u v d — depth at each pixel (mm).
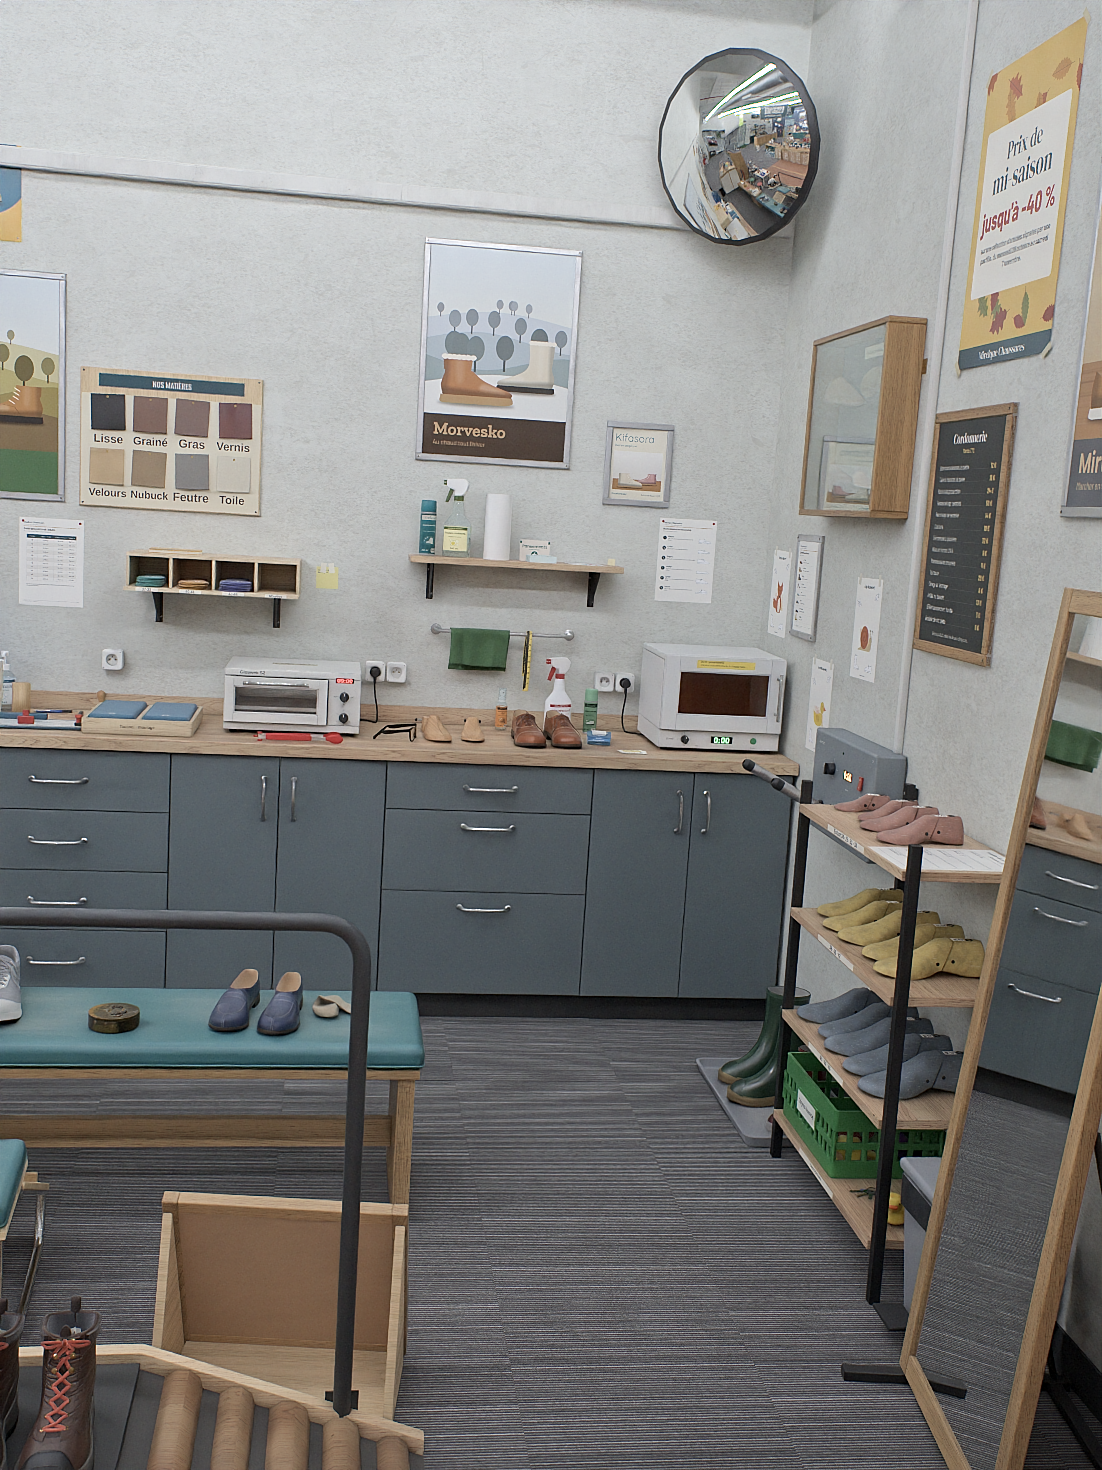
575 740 4993
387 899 4899
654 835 4984
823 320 4950
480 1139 4098
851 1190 3598
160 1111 4159
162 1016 3603
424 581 5335
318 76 5031
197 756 4746
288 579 5262
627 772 4939
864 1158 3664
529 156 5159
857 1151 3721
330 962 4906
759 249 5310
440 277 5171
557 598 5407
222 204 5053
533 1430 2828
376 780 4833
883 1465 2792
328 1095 4336
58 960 4788
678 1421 2884
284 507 5232
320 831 4835
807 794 3947
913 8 4277
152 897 4797
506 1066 4643
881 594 4320
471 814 4891
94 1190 3676
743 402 5386
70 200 4990
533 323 5236
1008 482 3521
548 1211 3703
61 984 4802
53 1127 3616
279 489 5220
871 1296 3353
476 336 5218
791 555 5185
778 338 5367
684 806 4982
